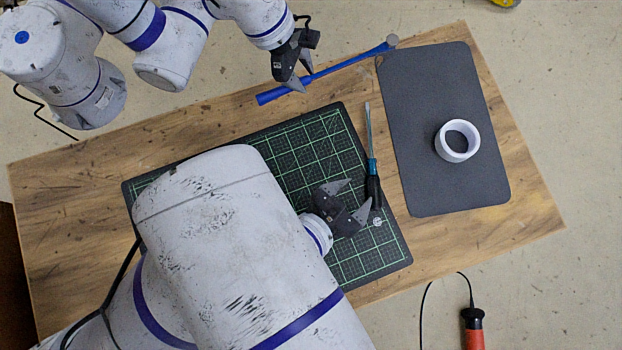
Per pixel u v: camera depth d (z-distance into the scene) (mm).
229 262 293
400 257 1009
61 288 979
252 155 345
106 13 643
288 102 1105
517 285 1679
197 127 1083
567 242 1725
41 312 964
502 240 1027
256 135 1078
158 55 726
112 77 1049
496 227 1034
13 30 827
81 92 951
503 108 1113
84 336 521
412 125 1092
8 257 1180
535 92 1889
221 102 1101
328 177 1054
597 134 1845
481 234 1029
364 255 1009
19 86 1848
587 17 1993
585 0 2016
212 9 760
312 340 286
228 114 1093
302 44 824
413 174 1060
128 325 392
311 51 1917
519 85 1896
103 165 1053
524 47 1945
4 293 1118
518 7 1997
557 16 1990
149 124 1082
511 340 1627
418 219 1035
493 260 1701
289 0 1981
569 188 1782
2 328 1070
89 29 901
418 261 1010
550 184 1785
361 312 1643
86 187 1039
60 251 999
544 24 1978
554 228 1036
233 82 1872
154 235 313
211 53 1905
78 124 1042
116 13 649
